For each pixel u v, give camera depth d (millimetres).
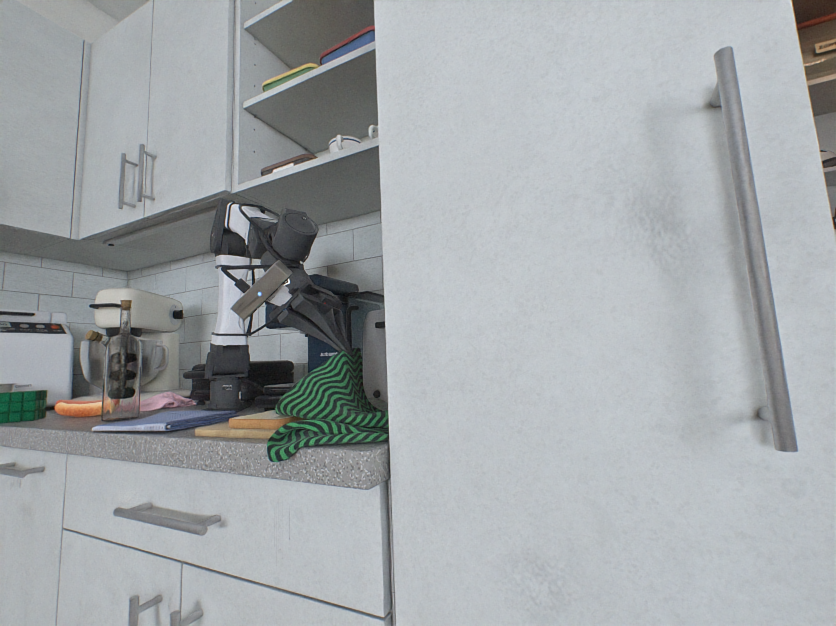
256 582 531
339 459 440
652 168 364
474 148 445
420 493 434
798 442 302
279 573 510
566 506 369
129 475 671
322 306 624
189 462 550
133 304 1187
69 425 778
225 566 553
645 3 380
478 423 413
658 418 343
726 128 308
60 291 1551
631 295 361
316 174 955
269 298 571
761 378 315
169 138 1152
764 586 303
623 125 378
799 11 1962
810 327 305
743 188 296
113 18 1827
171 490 619
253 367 1043
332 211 1189
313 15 1067
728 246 333
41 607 755
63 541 743
